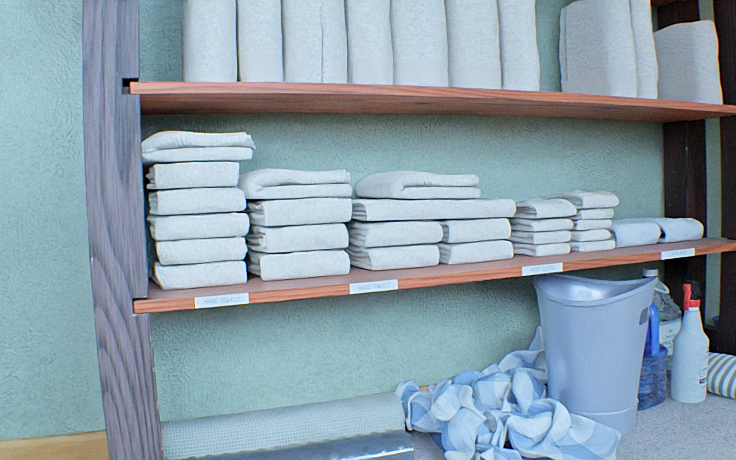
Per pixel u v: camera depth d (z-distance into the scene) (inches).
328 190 45.95
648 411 55.61
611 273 67.80
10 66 45.03
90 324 48.40
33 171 46.18
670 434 49.92
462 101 48.45
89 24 36.19
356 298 56.78
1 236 45.47
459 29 49.40
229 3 42.22
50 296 47.12
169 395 50.97
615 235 59.46
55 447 47.06
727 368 57.63
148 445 38.77
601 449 47.56
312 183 46.03
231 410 53.01
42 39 45.79
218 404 52.57
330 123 55.08
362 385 57.40
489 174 61.27
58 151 46.81
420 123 58.25
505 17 50.96
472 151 60.44
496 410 49.82
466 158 60.22
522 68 50.55
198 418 48.61
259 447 47.92
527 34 50.43
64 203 47.20
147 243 49.80
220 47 41.85
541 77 63.08
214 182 43.08
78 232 47.73
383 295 57.74
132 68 37.34
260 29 42.51
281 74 43.96
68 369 47.83
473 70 49.17
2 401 45.91
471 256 51.24
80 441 47.82
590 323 49.14
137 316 38.23
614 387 49.96
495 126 61.27
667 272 69.55
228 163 43.88
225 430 47.58
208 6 41.41
